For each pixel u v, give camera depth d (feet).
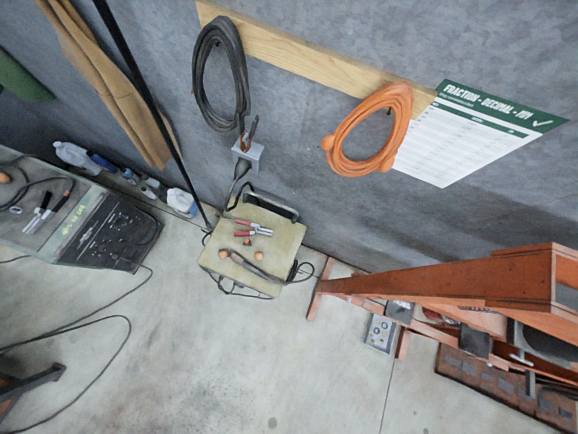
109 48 2.358
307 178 3.104
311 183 3.187
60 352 5.181
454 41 1.245
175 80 2.380
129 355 5.258
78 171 6.415
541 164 1.674
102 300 5.535
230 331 5.574
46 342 5.216
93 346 5.255
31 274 5.581
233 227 3.992
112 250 4.321
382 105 1.501
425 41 1.288
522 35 1.146
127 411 4.972
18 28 2.702
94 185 3.664
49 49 2.811
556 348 2.054
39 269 5.624
